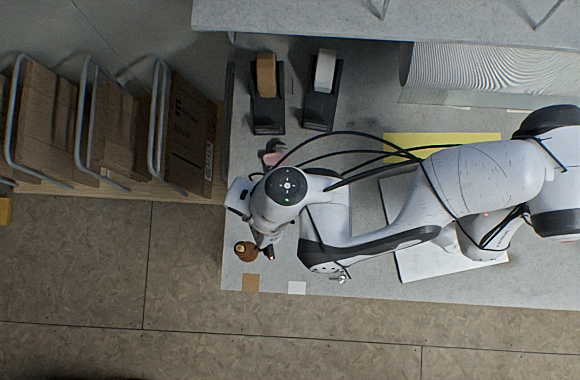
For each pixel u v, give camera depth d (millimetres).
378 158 1022
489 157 822
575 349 2431
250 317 2442
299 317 2442
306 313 2443
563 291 1551
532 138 843
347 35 973
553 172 844
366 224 1565
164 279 2454
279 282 1554
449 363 2428
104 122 2019
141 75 2181
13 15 1679
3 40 1876
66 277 2456
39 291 2452
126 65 2097
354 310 2443
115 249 2464
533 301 1550
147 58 2004
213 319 2442
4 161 2153
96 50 1953
